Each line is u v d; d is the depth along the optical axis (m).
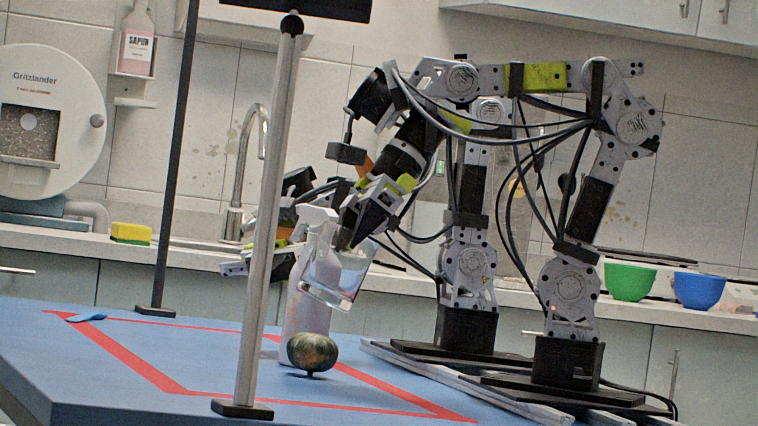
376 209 2.854
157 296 3.679
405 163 2.912
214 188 4.693
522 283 4.310
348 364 3.262
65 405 2.355
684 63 4.992
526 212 4.509
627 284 4.455
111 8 4.582
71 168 4.252
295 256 3.161
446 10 4.807
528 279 2.992
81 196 4.596
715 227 5.060
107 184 4.623
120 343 3.103
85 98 4.245
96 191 4.618
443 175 4.441
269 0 2.409
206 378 2.793
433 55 4.810
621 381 4.380
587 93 2.979
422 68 2.912
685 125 5.007
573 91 2.972
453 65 2.911
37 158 4.248
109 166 4.620
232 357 3.123
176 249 4.103
